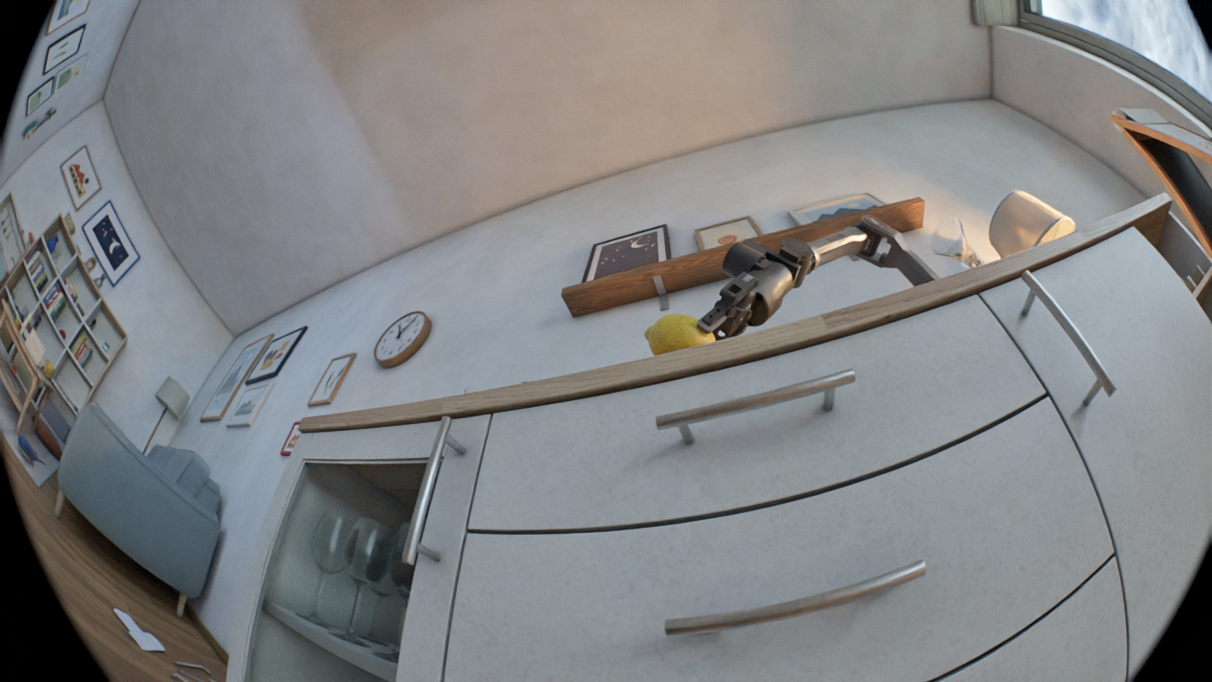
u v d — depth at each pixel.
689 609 0.225
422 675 0.209
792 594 0.208
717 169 1.770
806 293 1.018
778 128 1.925
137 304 1.804
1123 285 0.200
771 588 0.217
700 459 0.319
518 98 1.849
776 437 0.309
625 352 1.087
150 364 1.879
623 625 0.228
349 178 2.079
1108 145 0.724
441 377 1.272
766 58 1.686
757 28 1.590
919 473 0.231
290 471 0.466
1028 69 1.131
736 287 0.507
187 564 0.621
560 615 0.244
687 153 2.035
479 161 2.067
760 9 1.524
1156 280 0.157
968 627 0.125
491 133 1.966
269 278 2.580
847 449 0.275
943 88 1.627
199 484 0.948
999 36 1.238
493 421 0.430
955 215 1.009
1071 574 0.092
